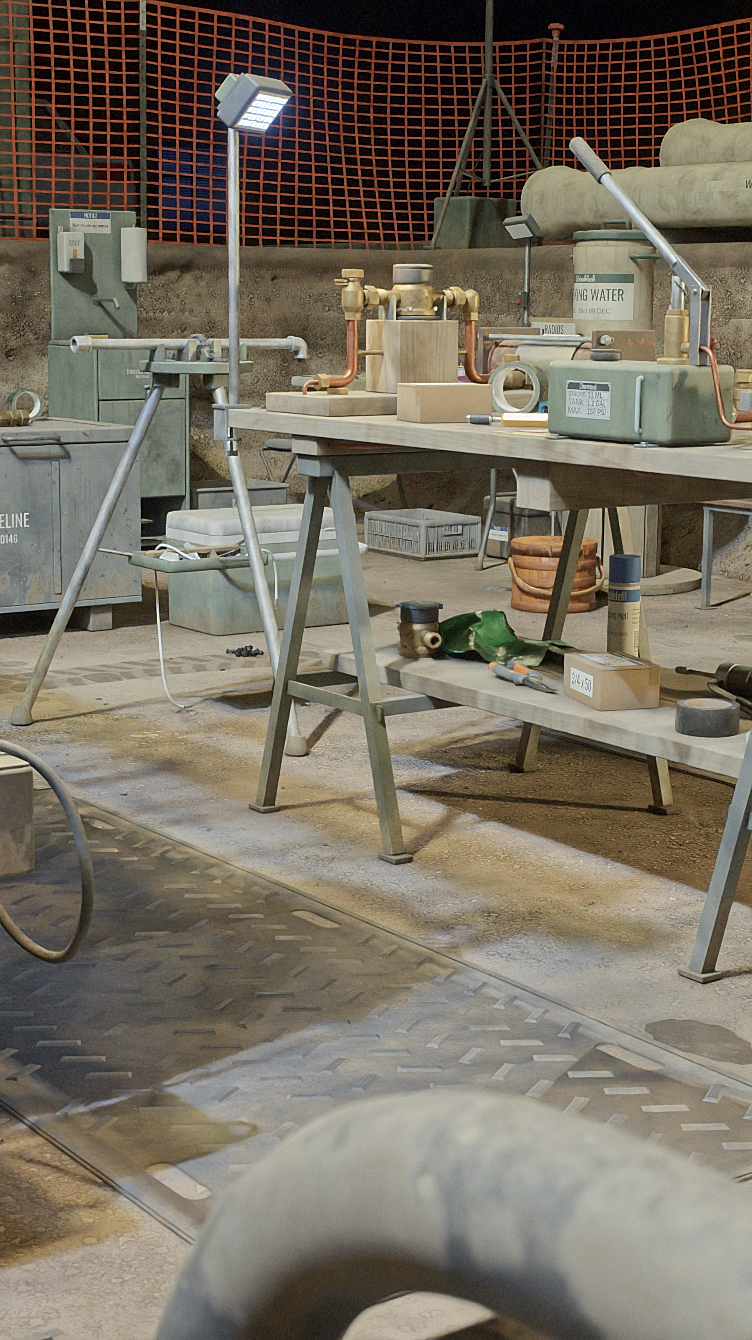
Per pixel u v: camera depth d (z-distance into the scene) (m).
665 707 3.833
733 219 9.208
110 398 8.684
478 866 4.026
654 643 6.680
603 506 3.585
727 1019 3.180
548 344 4.481
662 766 4.464
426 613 4.321
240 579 6.740
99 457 6.689
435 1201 0.432
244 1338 0.494
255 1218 0.482
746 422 3.981
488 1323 0.465
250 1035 3.077
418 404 3.842
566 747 5.108
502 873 3.976
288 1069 2.943
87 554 5.247
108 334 9.099
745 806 3.230
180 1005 3.205
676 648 6.588
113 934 3.559
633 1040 3.072
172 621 6.951
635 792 4.643
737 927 3.648
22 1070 2.921
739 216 9.156
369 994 3.264
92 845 4.135
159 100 10.555
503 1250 0.416
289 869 3.992
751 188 9.017
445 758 4.974
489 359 4.618
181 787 4.648
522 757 4.835
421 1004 3.220
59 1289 2.292
